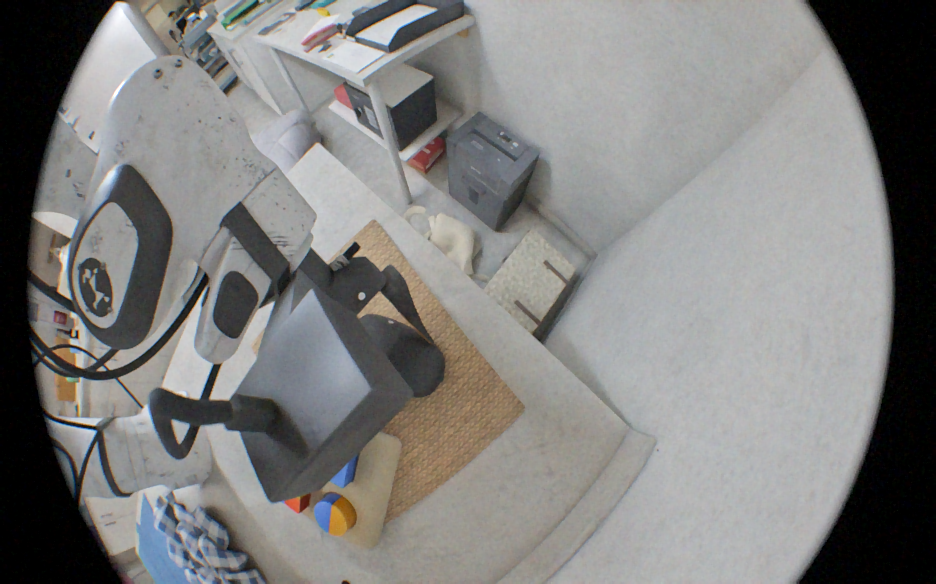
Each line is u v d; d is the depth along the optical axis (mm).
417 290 313
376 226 331
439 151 1358
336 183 352
